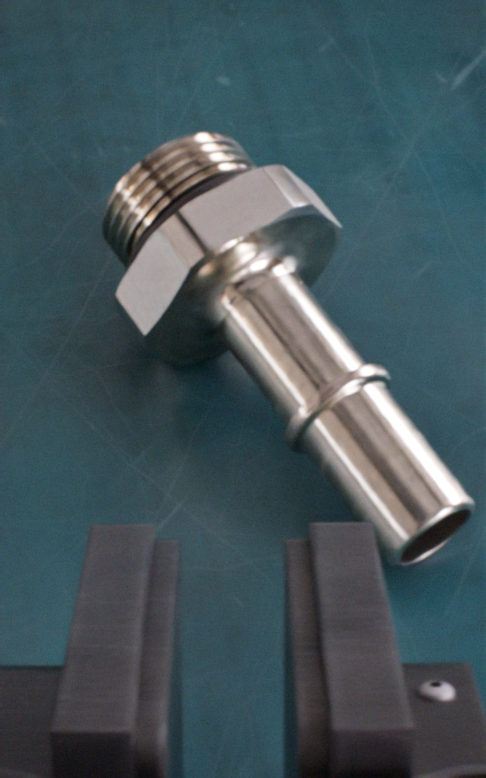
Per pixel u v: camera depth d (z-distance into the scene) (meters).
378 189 0.340
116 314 0.325
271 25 0.368
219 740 0.275
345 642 0.130
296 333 0.292
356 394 0.288
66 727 0.118
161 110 0.355
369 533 0.150
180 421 0.311
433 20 0.368
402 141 0.348
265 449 0.307
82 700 0.121
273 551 0.295
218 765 0.273
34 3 0.375
